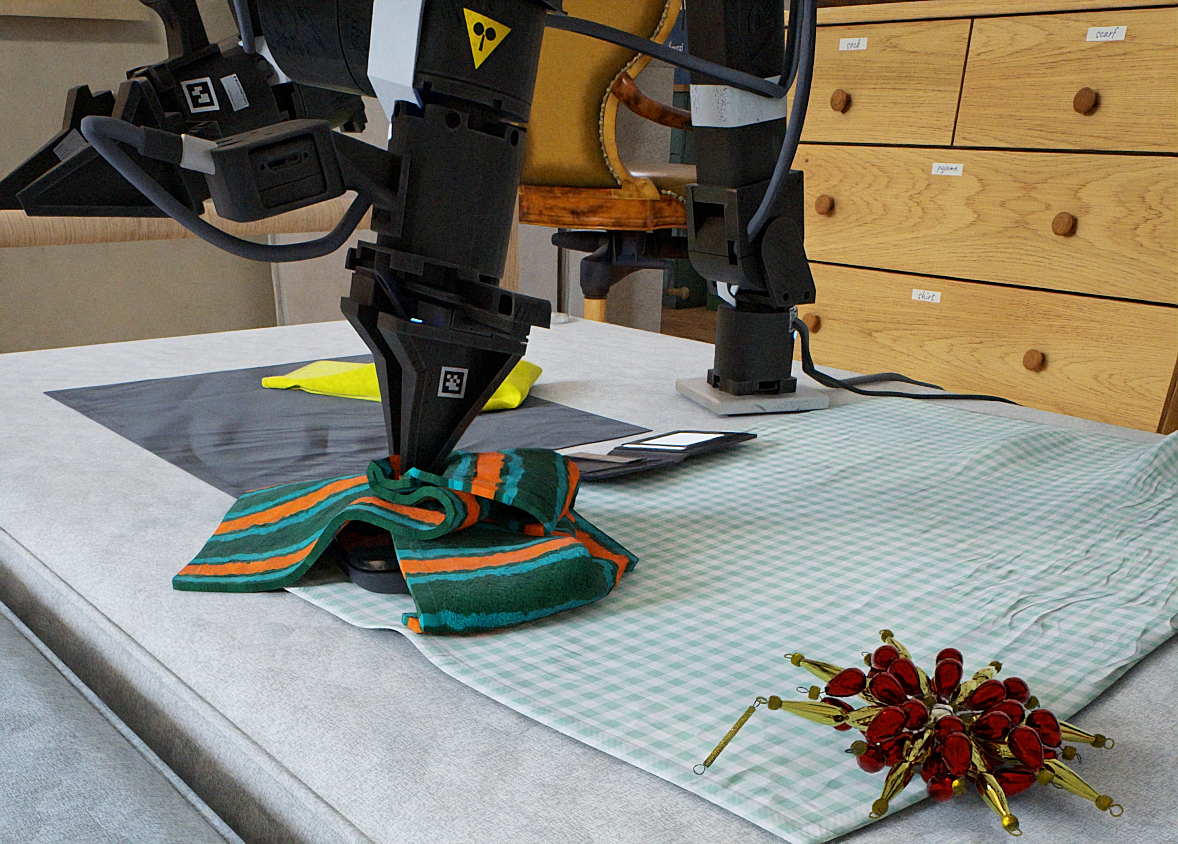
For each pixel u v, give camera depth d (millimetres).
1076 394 1942
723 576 560
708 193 804
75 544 610
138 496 675
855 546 601
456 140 458
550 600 496
